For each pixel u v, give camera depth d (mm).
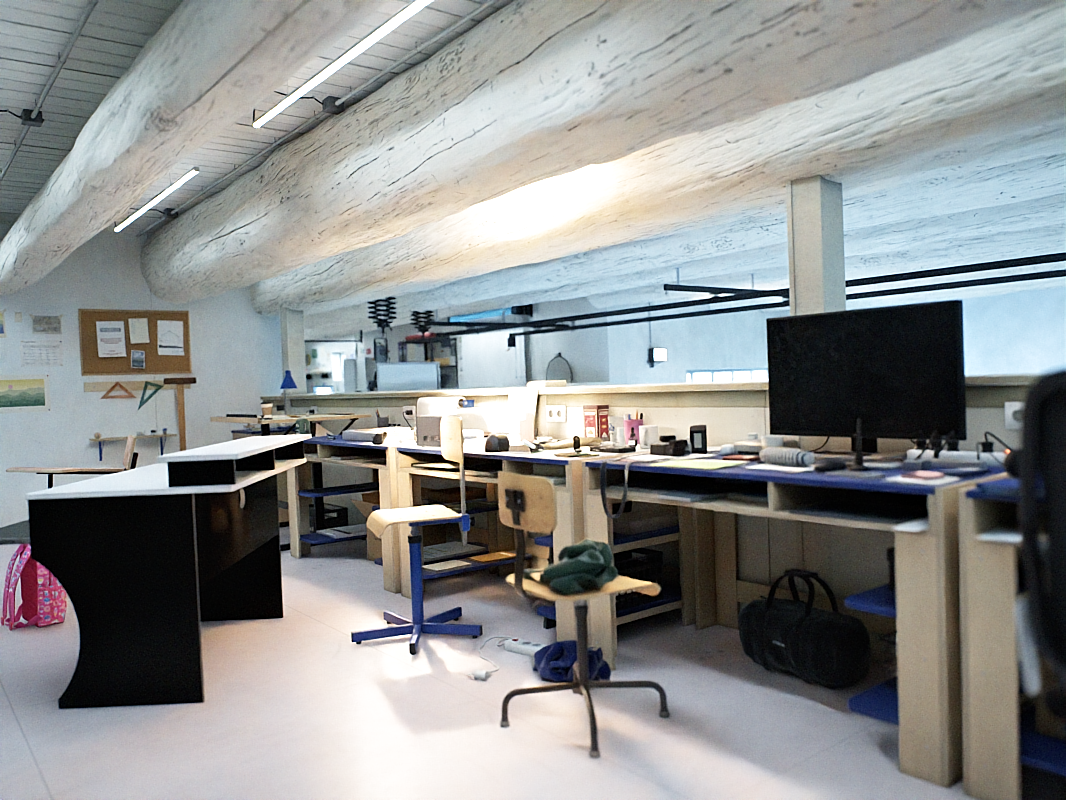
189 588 2892
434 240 5192
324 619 3919
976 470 2307
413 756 2427
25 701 2969
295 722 2707
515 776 2279
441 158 3437
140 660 2890
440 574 4212
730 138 3389
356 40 3357
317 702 2875
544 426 4509
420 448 4127
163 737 2619
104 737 2632
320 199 4270
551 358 11330
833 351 2989
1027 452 1313
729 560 3535
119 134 2866
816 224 3166
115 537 2878
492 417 4886
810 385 3069
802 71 2291
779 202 3517
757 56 2284
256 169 4998
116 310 7002
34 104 3919
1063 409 1274
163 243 6538
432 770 2333
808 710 2646
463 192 3553
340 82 3804
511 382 11849
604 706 2748
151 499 2880
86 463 6871
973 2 1900
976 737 2046
